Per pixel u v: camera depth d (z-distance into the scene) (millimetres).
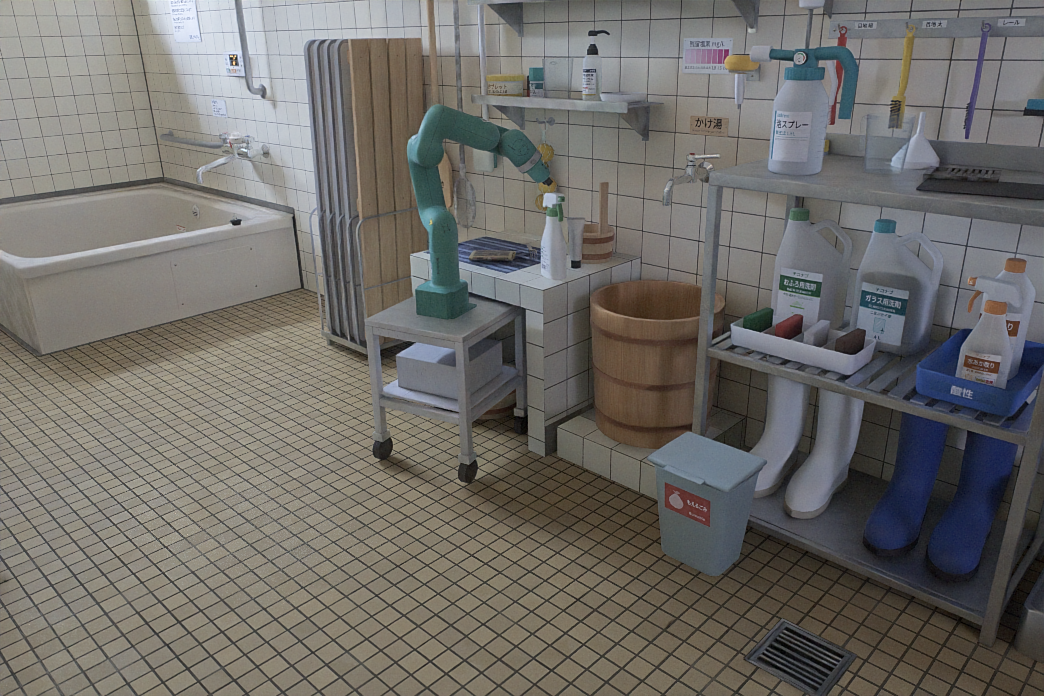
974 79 1676
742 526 1832
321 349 3206
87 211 4416
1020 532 1507
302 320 3539
